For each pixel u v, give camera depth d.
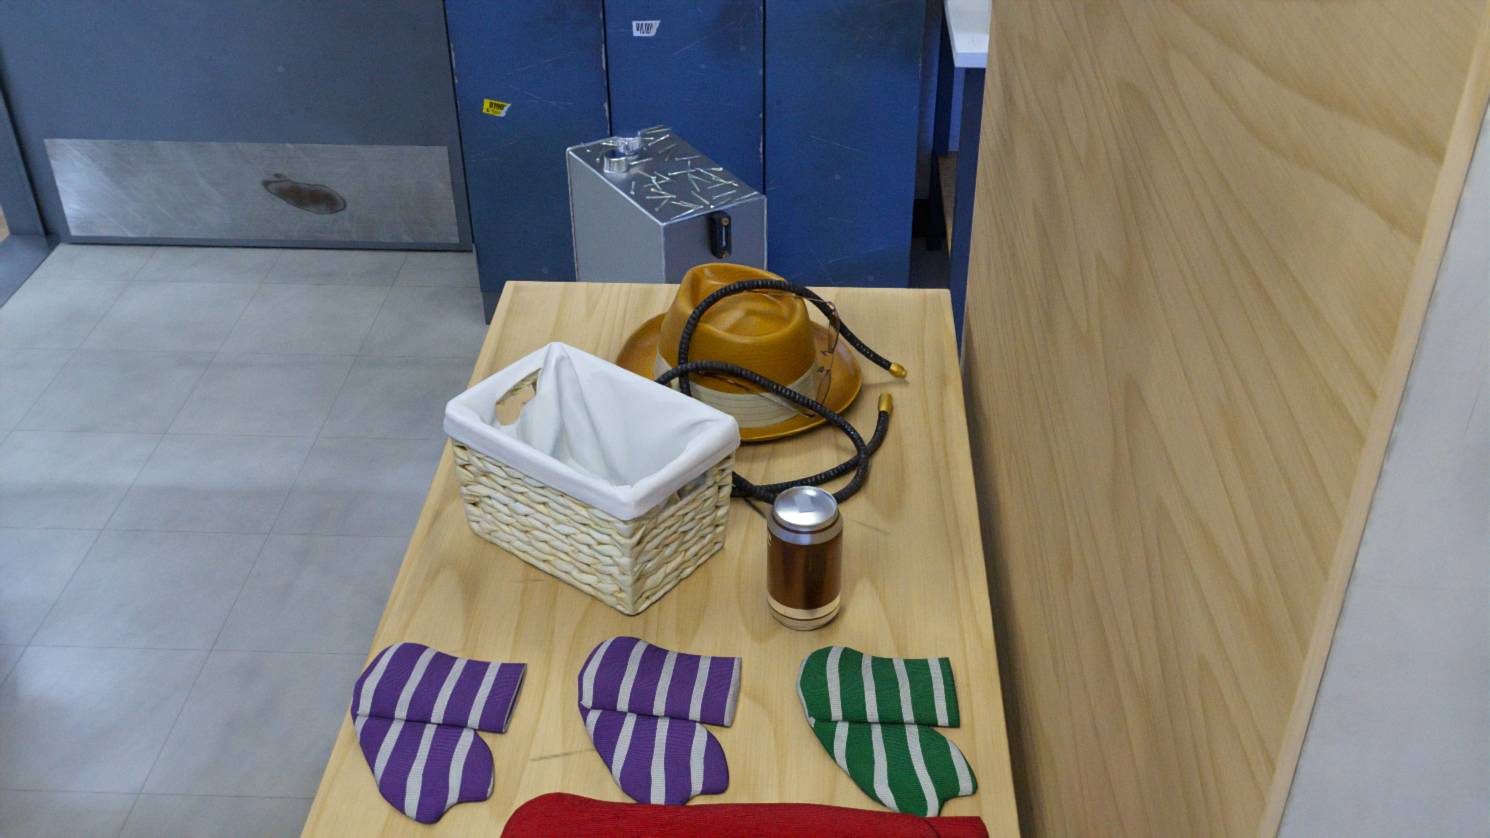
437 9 3.277
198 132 3.468
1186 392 0.750
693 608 1.363
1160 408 0.805
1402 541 0.530
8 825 2.180
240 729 2.332
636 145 2.775
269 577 2.630
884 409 1.604
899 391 1.657
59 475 2.881
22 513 2.784
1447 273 0.471
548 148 3.072
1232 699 0.658
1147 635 0.824
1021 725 1.296
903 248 3.163
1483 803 0.602
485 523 1.426
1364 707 0.576
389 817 1.165
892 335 1.755
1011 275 1.427
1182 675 0.746
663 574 1.361
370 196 3.539
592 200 2.803
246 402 3.086
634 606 1.342
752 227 2.683
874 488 1.511
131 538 2.722
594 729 1.224
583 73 2.978
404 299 3.434
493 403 1.412
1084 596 1.014
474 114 3.037
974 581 1.392
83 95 3.430
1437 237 0.464
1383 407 0.499
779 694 1.272
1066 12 1.144
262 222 3.591
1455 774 0.593
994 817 1.162
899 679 1.267
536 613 1.358
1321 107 0.560
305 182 3.526
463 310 3.391
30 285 3.493
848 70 2.949
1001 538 1.457
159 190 3.556
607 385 1.437
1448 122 0.447
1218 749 0.679
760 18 2.898
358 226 3.585
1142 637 0.836
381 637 1.333
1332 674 0.567
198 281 3.506
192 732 2.327
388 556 2.676
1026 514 1.293
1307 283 0.570
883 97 2.977
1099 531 0.967
